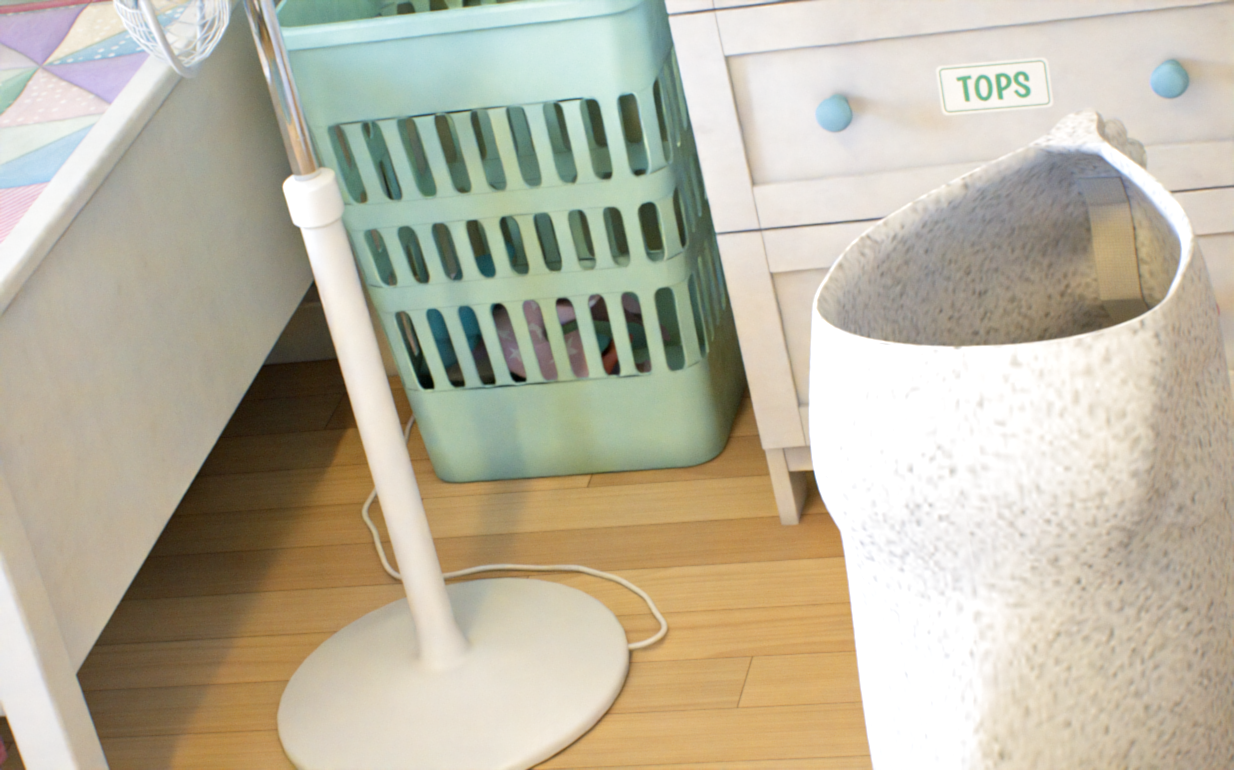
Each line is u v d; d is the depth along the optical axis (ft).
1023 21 9.403
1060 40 9.438
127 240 9.775
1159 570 6.793
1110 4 9.318
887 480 6.758
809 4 9.521
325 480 11.522
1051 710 6.767
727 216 9.952
